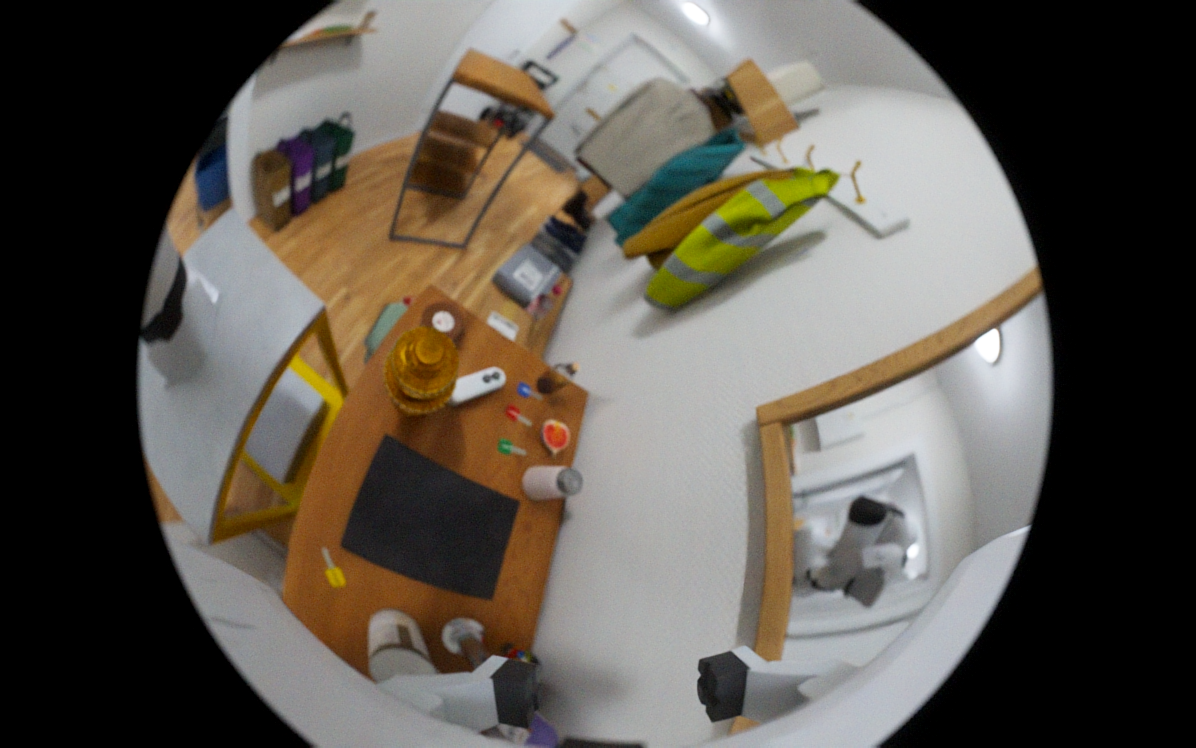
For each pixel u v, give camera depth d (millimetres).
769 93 393
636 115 828
